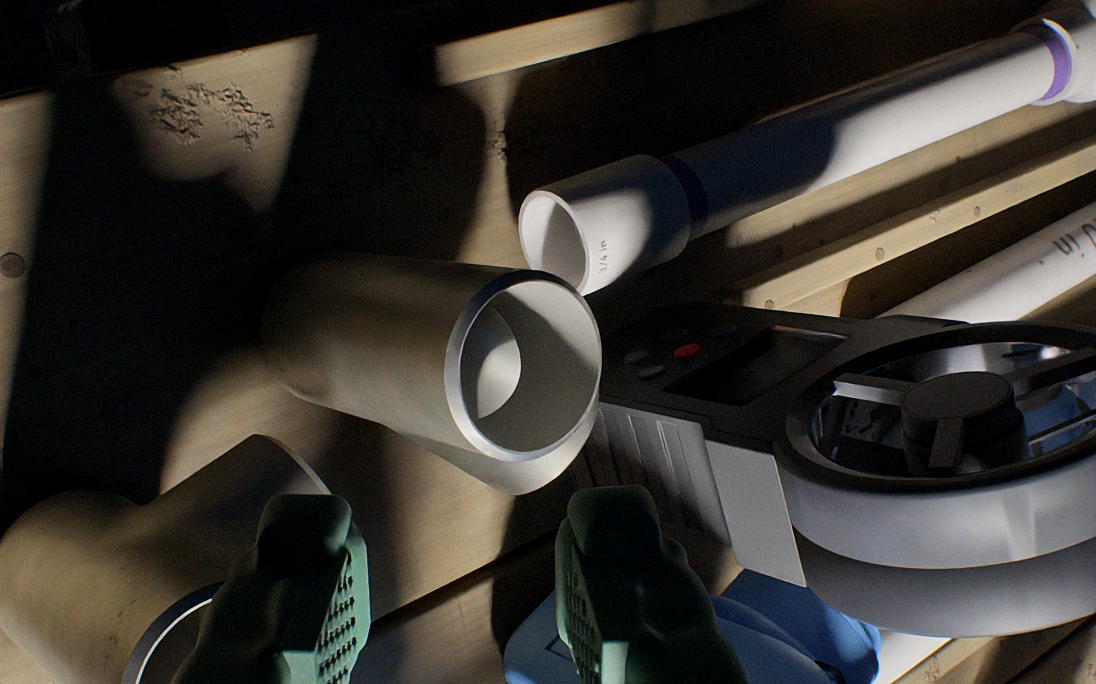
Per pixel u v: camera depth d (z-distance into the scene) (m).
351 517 0.235
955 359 0.344
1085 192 0.572
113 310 0.323
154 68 0.323
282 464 0.289
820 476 0.293
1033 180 0.527
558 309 0.300
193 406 0.338
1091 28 0.496
